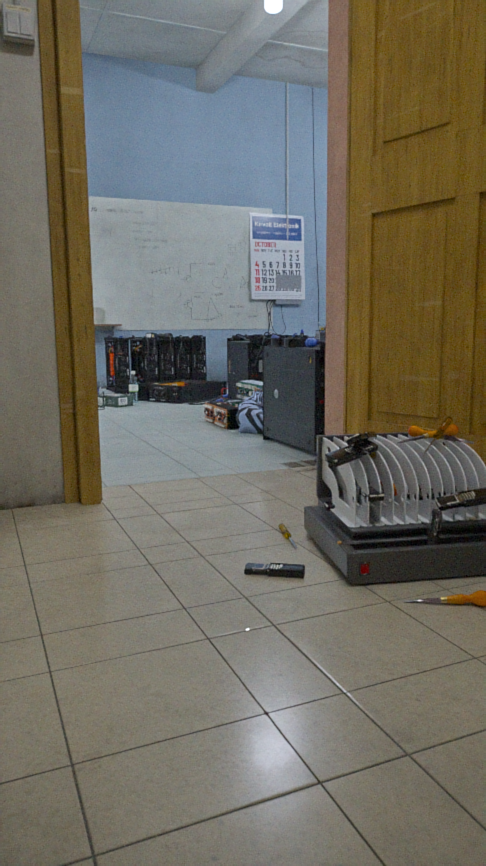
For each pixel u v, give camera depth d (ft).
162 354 19.256
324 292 24.018
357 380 7.810
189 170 21.416
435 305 6.832
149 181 20.956
